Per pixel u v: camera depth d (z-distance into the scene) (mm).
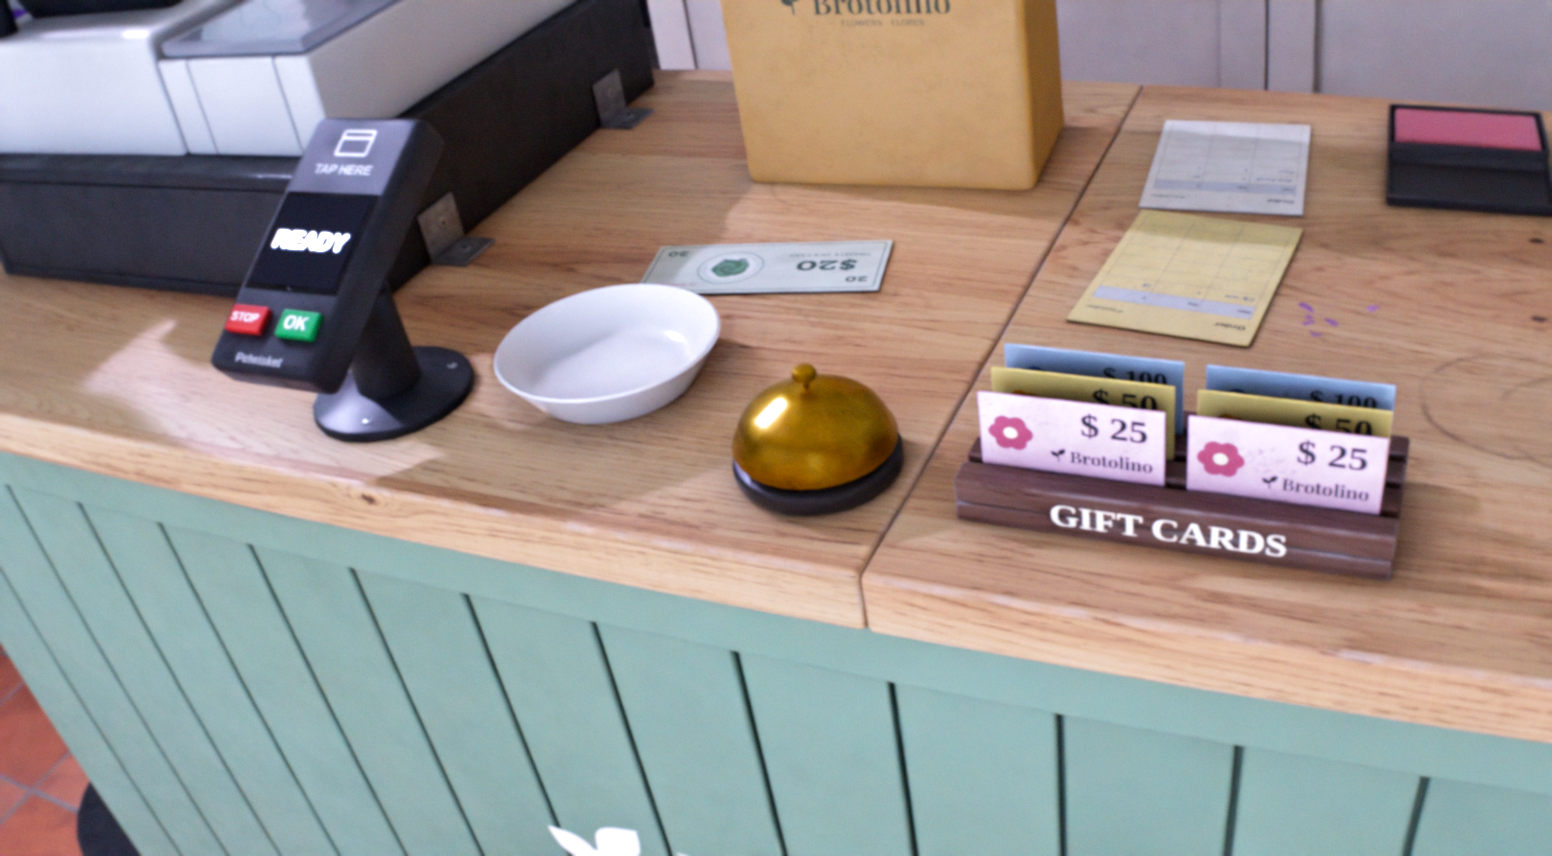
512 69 1048
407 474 773
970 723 717
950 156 970
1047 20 972
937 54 927
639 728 838
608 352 843
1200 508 620
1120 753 687
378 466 783
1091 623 612
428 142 781
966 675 685
